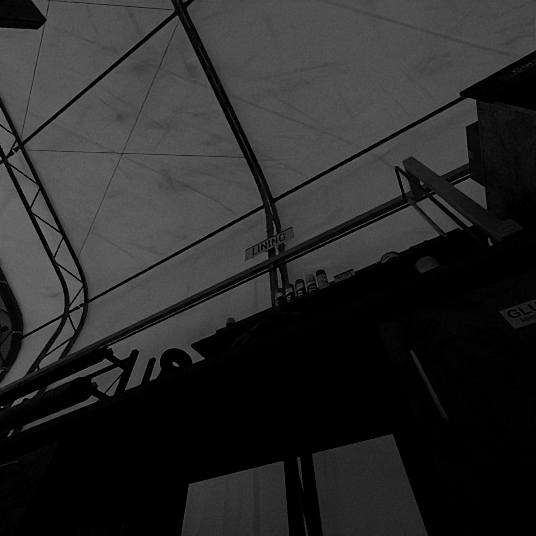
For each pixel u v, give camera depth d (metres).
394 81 3.630
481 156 1.423
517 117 1.021
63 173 5.109
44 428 1.221
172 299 3.908
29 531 0.914
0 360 5.207
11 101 5.192
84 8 4.589
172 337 3.268
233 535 1.596
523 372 0.545
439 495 0.497
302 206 3.753
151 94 4.491
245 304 2.992
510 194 1.260
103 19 4.533
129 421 1.078
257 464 1.373
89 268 5.220
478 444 0.508
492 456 0.489
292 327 0.898
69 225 5.228
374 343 0.754
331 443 1.264
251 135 4.176
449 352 0.635
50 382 2.551
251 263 3.497
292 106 3.982
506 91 1.114
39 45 4.891
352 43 3.697
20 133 5.234
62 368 2.486
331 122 3.873
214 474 1.440
